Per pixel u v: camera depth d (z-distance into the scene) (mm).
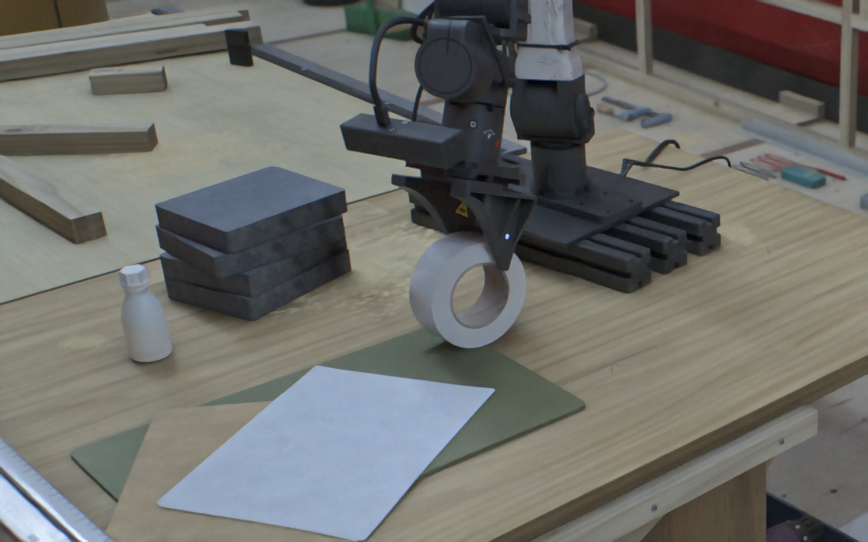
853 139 4034
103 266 1620
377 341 1471
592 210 1638
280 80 2230
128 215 1750
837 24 4195
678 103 4472
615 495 1260
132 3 5408
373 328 1496
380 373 1403
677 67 4804
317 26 5173
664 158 1955
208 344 1459
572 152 1647
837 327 1515
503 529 1182
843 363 1445
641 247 1588
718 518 1615
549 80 1613
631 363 1438
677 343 1477
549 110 1595
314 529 1167
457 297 1565
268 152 1949
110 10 5317
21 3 3371
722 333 1499
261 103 2131
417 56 1293
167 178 1860
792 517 2161
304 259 1555
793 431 1382
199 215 1494
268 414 1324
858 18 3837
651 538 1543
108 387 1379
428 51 1291
